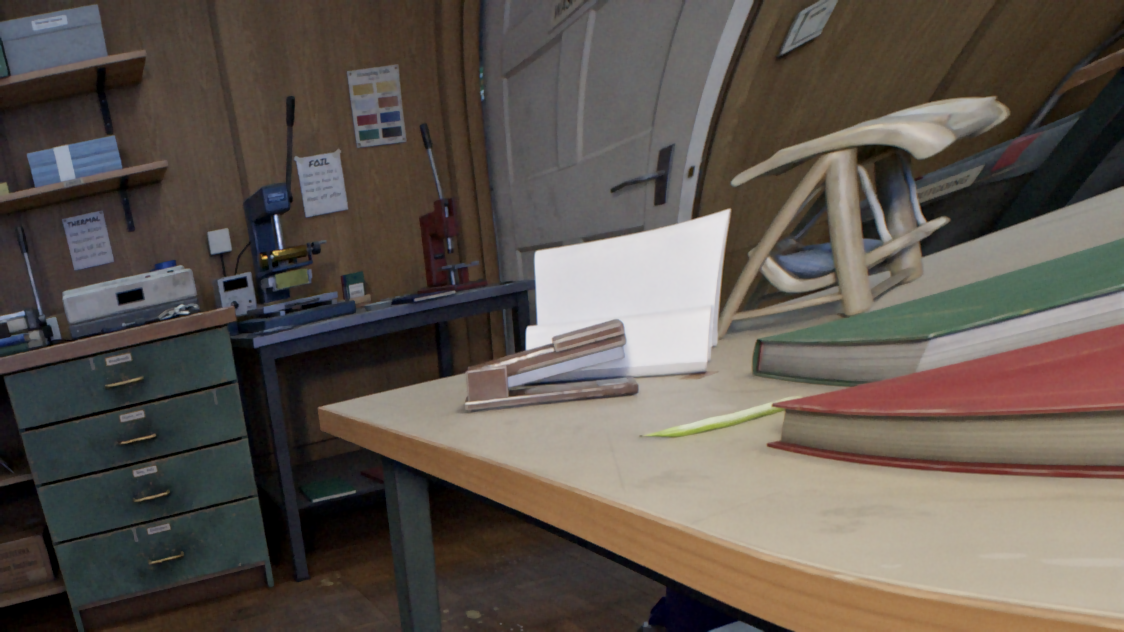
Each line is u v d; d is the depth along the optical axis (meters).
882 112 2.773
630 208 2.025
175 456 2.157
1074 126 2.285
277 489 2.537
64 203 2.484
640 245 0.680
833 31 2.662
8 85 2.126
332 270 2.678
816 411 0.368
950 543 0.266
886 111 2.774
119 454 2.133
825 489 0.330
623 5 1.979
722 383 0.572
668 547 0.337
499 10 2.366
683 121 1.837
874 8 2.666
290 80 2.439
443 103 2.520
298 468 2.770
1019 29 2.767
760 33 2.606
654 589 1.796
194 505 2.215
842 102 2.738
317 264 2.664
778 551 0.282
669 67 1.862
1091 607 0.225
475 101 2.521
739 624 0.921
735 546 0.296
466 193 2.643
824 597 0.263
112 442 2.118
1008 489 0.300
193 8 2.326
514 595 1.941
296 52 2.410
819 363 0.508
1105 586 0.234
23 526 2.522
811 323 0.727
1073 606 0.227
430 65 2.477
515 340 2.217
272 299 2.502
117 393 2.074
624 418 0.529
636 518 0.357
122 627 2.312
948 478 0.318
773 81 2.674
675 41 1.850
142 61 2.177
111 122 2.406
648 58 1.920
